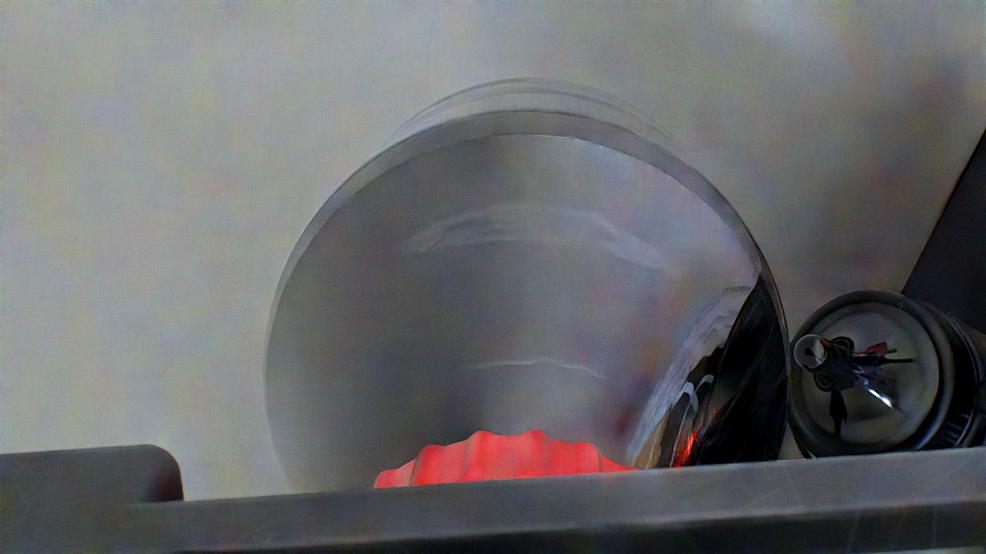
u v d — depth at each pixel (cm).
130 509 10.0
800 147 66.4
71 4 40.5
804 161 67.0
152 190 44.4
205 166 45.4
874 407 40.3
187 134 44.5
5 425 44.0
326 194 49.0
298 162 47.7
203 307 47.3
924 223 76.4
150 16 42.3
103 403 46.0
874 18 66.6
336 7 46.5
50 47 40.6
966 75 73.9
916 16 68.9
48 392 44.5
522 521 9.5
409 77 49.6
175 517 9.9
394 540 9.4
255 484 51.6
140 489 10.3
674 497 9.7
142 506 10.0
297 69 46.4
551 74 54.1
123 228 44.2
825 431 41.3
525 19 52.2
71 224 43.0
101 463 10.7
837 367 39.2
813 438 41.6
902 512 9.4
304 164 47.9
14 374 43.5
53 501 10.2
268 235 48.0
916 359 40.5
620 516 9.5
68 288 43.7
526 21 52.2
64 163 42.1
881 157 71.3
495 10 51.1
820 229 70.0
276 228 48.1
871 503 9.4
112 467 10.6
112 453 10.8
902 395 40.3
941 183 76.1
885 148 71.2
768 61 62.5
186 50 43.5
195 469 49.5
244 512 9.9
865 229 72.7
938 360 40.5
